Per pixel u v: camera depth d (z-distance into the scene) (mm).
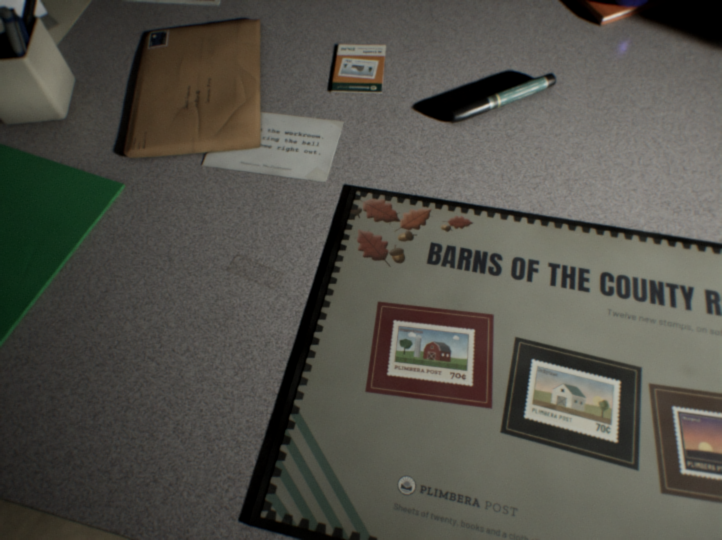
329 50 659
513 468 401
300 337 467
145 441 429
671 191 526
